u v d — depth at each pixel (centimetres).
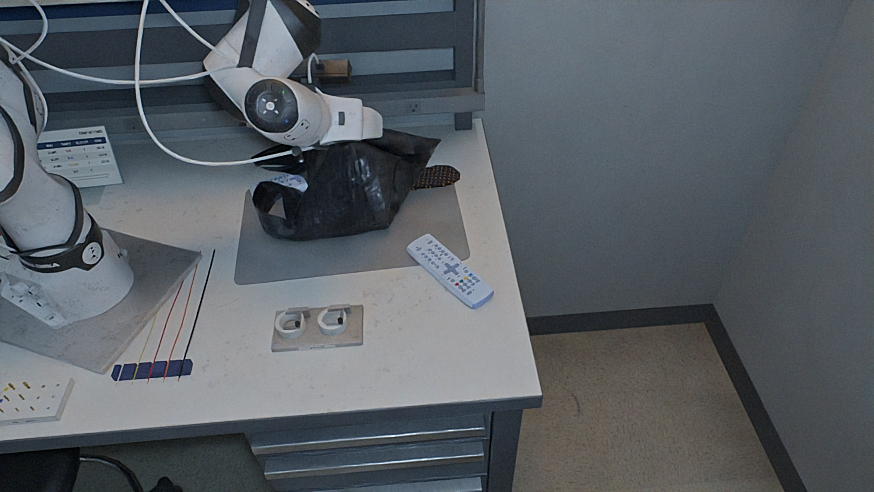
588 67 141.6
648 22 135.0
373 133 101.2
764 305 177.6
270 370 99.8
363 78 135.9
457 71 134.1
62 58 122.8
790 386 168.0
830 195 146.5
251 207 127.4
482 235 120.5
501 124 150.8
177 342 104.2
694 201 174.4
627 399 195.2
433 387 97.0
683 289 202.3
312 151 124.7
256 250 118.6
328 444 102.6
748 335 187.4
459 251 117.2
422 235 120.5
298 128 82.6
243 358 101.6
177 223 124.9
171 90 134.1
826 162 147.1
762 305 178.6
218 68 82.0
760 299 179.4
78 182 131.7
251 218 125.0
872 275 134.9
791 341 166.0
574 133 154.5
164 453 186.1
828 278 149.3
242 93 80.7
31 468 121.2
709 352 206.9
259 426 95.2
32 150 86.8
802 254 158.6
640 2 131.6
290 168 133.4
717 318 205.3
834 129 143.6
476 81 132.3
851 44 136.4
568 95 146.5
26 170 84.7
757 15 135.9
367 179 113.4
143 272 113.8
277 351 102.1
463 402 95.2
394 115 135.7
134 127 133.5
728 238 186.5
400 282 112.4
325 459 110.0
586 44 137.5
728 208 177.4
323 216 115.8
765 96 151.2
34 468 121.2
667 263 192.5
